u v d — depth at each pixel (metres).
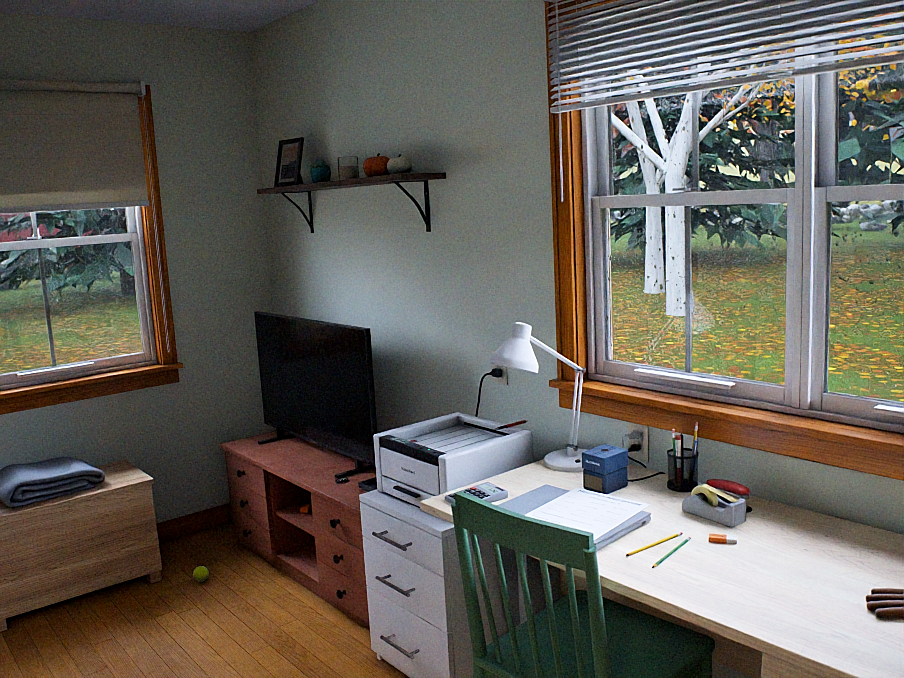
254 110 3.881
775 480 2.021
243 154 3.867
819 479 1.927
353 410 3.088
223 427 3.934
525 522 1.623
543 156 2.479
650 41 2.047
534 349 2.634
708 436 2.142
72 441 3.478
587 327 2.498
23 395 3.317
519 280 2.642
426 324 3.069
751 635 1.392
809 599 1.500
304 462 3.287
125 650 2.820
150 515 3.311
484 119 2.659
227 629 2.945
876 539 1.735
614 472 2.111
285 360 3.470
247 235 3.921
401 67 2.961
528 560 2.312
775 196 1.973
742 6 1.842
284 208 3.805
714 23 1.905
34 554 3.026
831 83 1.859
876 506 1.825
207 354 3.846
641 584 1.606
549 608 1.652
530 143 2.514
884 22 1.607
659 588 1.585
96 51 3.386
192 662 2.729
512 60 2.521
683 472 2.082
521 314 2.658
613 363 2.458
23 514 2.977
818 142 1.906
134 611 3.108
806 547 1.722
